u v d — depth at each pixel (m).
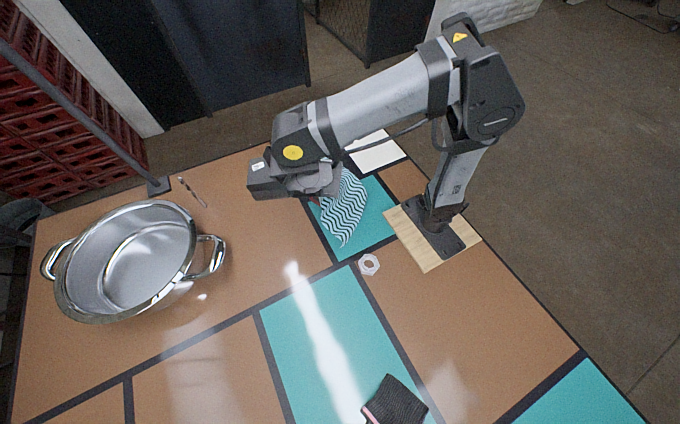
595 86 2.477
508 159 1.944
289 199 0.670
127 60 1.595
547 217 1.668
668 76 2.584
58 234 0.609
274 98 2.326
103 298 0.516
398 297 0.538
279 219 0.637
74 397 0.442
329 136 0.286
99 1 1.348
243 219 0.636
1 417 1.098
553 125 2.161
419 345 0.490
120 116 1.783
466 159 0.354
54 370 0.463
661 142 2.061
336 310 0.523
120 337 0.492
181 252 0.579
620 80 2.537
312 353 0.481
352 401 0.442
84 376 0.458
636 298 1.394
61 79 1.297
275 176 0.344
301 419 0.429
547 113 2.247
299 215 0.644
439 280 0.558
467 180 0.405
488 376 0.464
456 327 0.507
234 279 0.555
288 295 0.538
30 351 0.478
